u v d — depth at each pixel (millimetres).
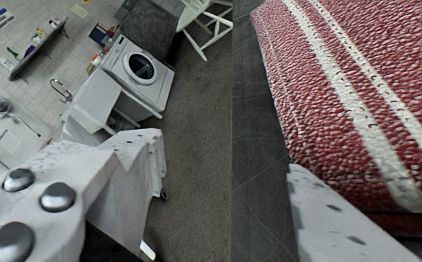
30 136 2168
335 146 96
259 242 107
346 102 104
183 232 1162
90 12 3639
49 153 51
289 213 104
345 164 89
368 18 121
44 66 2726
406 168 75
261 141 139
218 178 1186
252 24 232
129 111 2568
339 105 105
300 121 115
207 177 1253
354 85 106
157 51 2745
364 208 79
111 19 3705
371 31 115
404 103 87
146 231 1395
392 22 109
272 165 124
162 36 2965
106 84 2160
